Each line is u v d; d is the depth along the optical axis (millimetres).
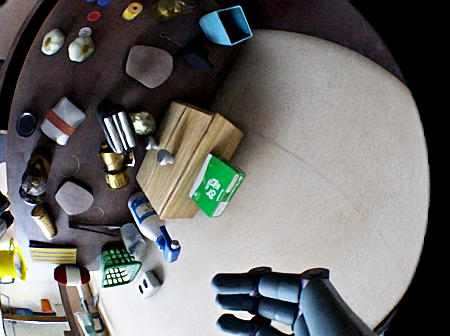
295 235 238
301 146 243
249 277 72
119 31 192
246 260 306
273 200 282
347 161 169
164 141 343
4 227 89
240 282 72
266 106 299
